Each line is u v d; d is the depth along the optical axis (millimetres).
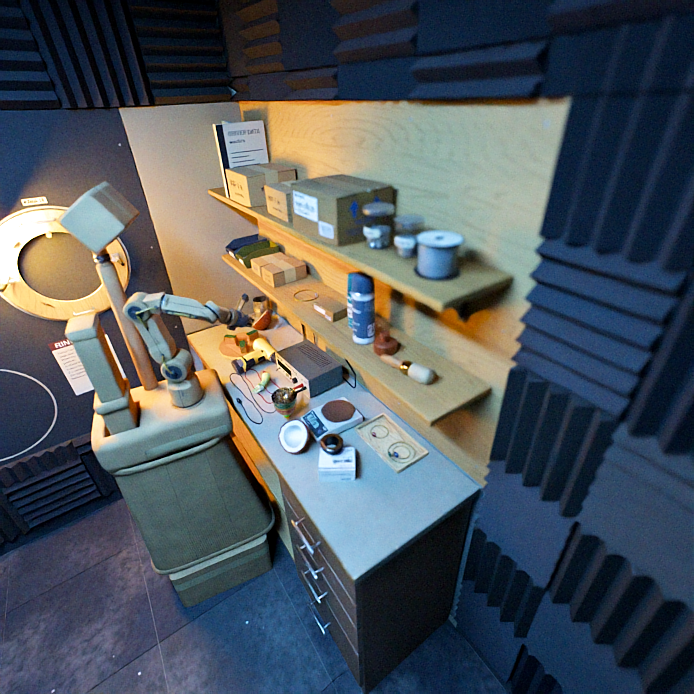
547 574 1029
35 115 1369
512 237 826
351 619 1183
